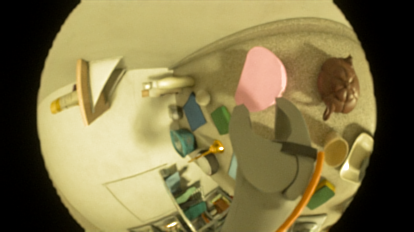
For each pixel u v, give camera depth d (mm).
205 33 229
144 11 103
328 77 89
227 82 332
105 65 238
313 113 151
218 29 208
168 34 211
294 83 175
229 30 211
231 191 434
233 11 132
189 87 540
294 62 161
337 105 84
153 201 748
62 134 222
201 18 158
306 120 166
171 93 588
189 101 550
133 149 606
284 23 120
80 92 160
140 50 272
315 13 51
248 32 190
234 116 127
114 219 434
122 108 527
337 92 75
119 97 503
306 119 166
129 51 253
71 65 122
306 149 55
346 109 68
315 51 113
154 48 286
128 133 573
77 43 70
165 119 729
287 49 163
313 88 142
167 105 720
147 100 623
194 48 342
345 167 65
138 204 643
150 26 156
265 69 174
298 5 61
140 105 599
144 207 684
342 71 57
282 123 106
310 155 51
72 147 286
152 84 391
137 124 606
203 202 764
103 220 324
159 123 705
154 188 745
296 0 52
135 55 304
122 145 552
